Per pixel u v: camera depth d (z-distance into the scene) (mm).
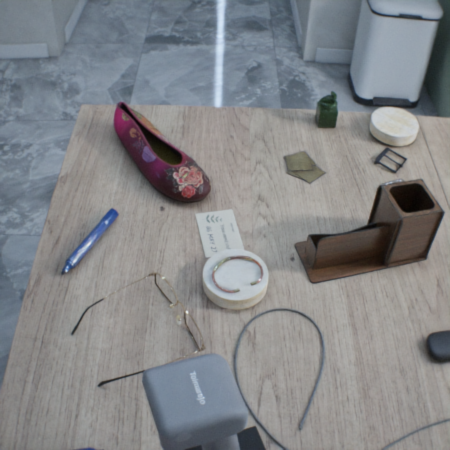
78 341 710
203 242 830
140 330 726
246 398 667
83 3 2885
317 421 649
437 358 701
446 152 995
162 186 877
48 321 728
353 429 643
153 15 2845
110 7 2903
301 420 650
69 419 637
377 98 2303
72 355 696
